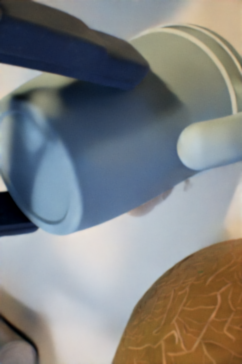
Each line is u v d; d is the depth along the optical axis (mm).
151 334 139
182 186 221
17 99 112
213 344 119
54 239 317
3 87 338
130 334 152
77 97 111
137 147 118
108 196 117
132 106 118
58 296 329
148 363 129
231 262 152
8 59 79
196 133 107
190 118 136
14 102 113
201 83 142
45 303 347
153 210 238
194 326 128
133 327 154
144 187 129
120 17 231
